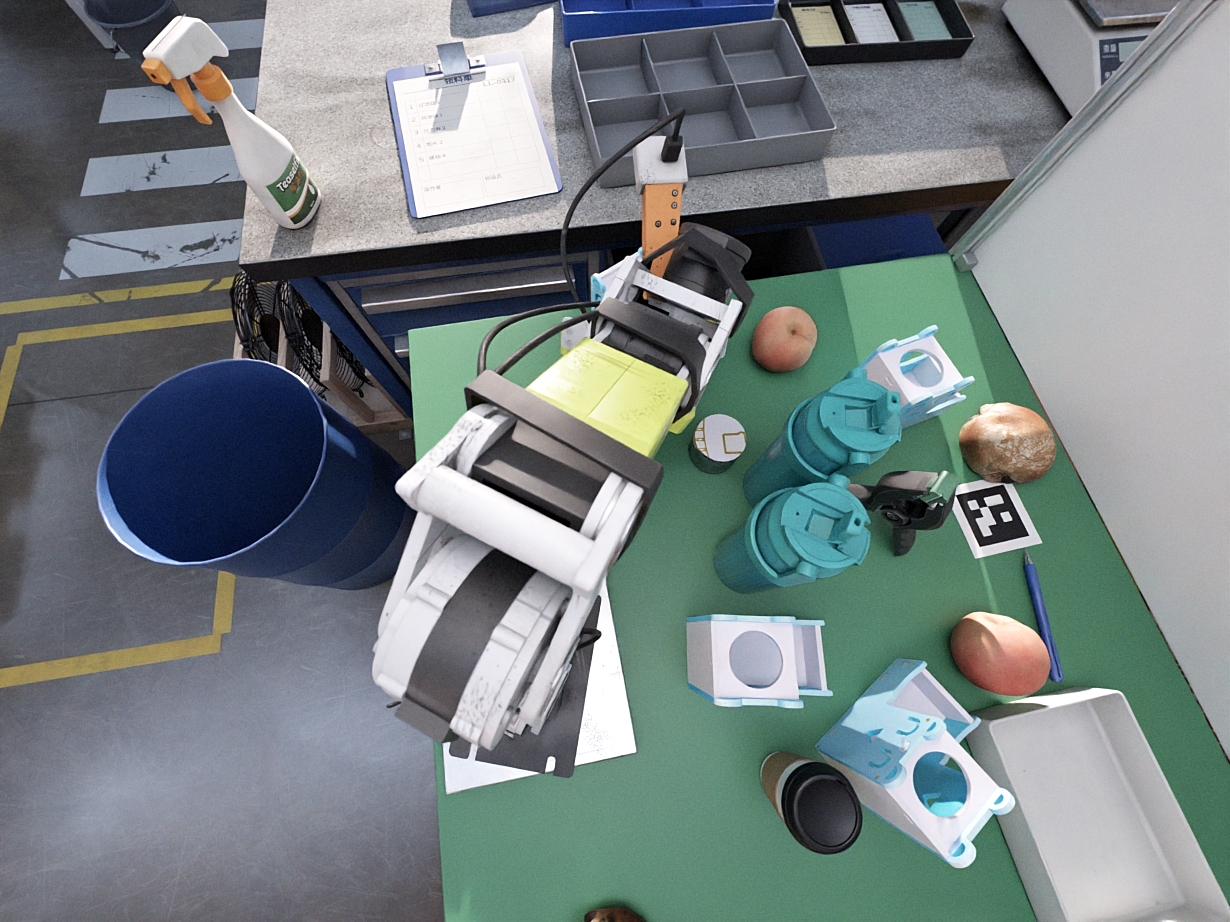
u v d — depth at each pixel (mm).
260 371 997
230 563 874
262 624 1362
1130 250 516
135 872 1173
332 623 1366
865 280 700
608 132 759
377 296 794
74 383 1595
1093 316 561
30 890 1158
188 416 1025
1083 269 563
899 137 772
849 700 518
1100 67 730
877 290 694
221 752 1258
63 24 2173
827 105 793
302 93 781
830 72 819
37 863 1175
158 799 1222
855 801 394
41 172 1888
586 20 790
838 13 855
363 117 765
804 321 585
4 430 1537
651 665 526
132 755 1252
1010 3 841
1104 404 565
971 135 776
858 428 391
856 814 393
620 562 562
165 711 1287
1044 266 605
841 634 540
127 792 1226
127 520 897
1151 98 478
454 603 187
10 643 1334
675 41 786
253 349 1207
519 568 207
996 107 798
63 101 2016
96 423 1550
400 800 1230
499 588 194
